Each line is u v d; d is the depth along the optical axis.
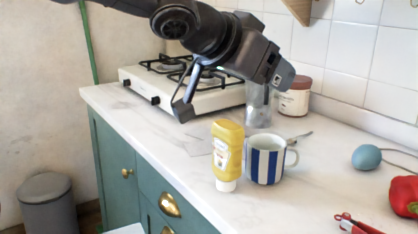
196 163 0.809
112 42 1.781
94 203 2.014
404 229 0.600
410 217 0.631
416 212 0.599
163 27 0.340
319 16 1.056
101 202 1.542
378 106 0.956
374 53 0.934
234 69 0.386
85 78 1.761
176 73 1.229
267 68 0.416
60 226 1.642
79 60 1.715
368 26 0.933
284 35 1.191
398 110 0.912
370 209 0.652
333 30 1.026
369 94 0.971
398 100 0.906
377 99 0.954
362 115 0.985
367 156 0.756
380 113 0.956
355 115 1.004
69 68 1.700
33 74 1.615
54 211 1.598
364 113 0.979
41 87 1.653
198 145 0.892
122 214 1.310
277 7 1.191
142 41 1.874
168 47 1.933
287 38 1.182
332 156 0.847
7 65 1.542
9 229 1.774
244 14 0.413
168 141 0.917
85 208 1.990
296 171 0.779
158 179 0.900
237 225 0.607
